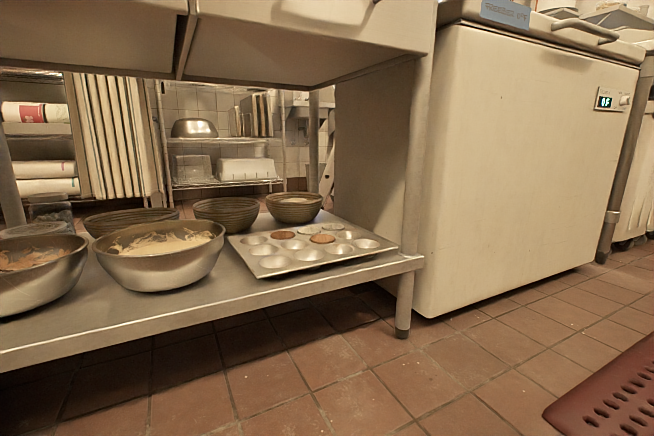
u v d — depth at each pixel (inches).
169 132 100.26
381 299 41.57
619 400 25.07
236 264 28.48
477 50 28.01
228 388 26.74
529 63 31.76
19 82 81.58
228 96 106.05
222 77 36.83
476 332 34.63
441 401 25.48
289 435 22.48
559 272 45.61
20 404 24.93
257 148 114.69
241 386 26.88
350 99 43.06
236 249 28.89
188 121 88.20
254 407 24.79
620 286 45.86
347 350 31.52
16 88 81.57
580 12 155.18
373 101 38.47
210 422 23.47
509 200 35.55
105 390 26.37
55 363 29.45
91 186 75.04
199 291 23.43
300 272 26.88
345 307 39.55
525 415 24.25
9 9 17.52
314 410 24.56
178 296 22.68
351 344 32.48
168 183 86.44
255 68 31.94
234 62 29.46
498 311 38.94
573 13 144.08
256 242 33.02
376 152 39.05
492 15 27.61
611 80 40.08
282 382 27.35
